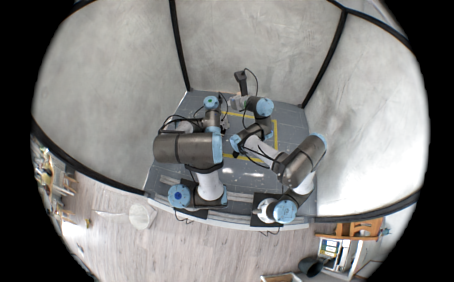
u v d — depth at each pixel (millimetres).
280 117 902
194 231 998
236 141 404
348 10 195
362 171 290
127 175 452
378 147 224
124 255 581
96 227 646
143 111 548
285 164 250
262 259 814
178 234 956
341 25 319
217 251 882
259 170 681
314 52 573
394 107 135
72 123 153
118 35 243
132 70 403
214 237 976
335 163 494
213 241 949
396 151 121
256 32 579
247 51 699
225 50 720
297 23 459
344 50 391
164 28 495
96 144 273
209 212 515
